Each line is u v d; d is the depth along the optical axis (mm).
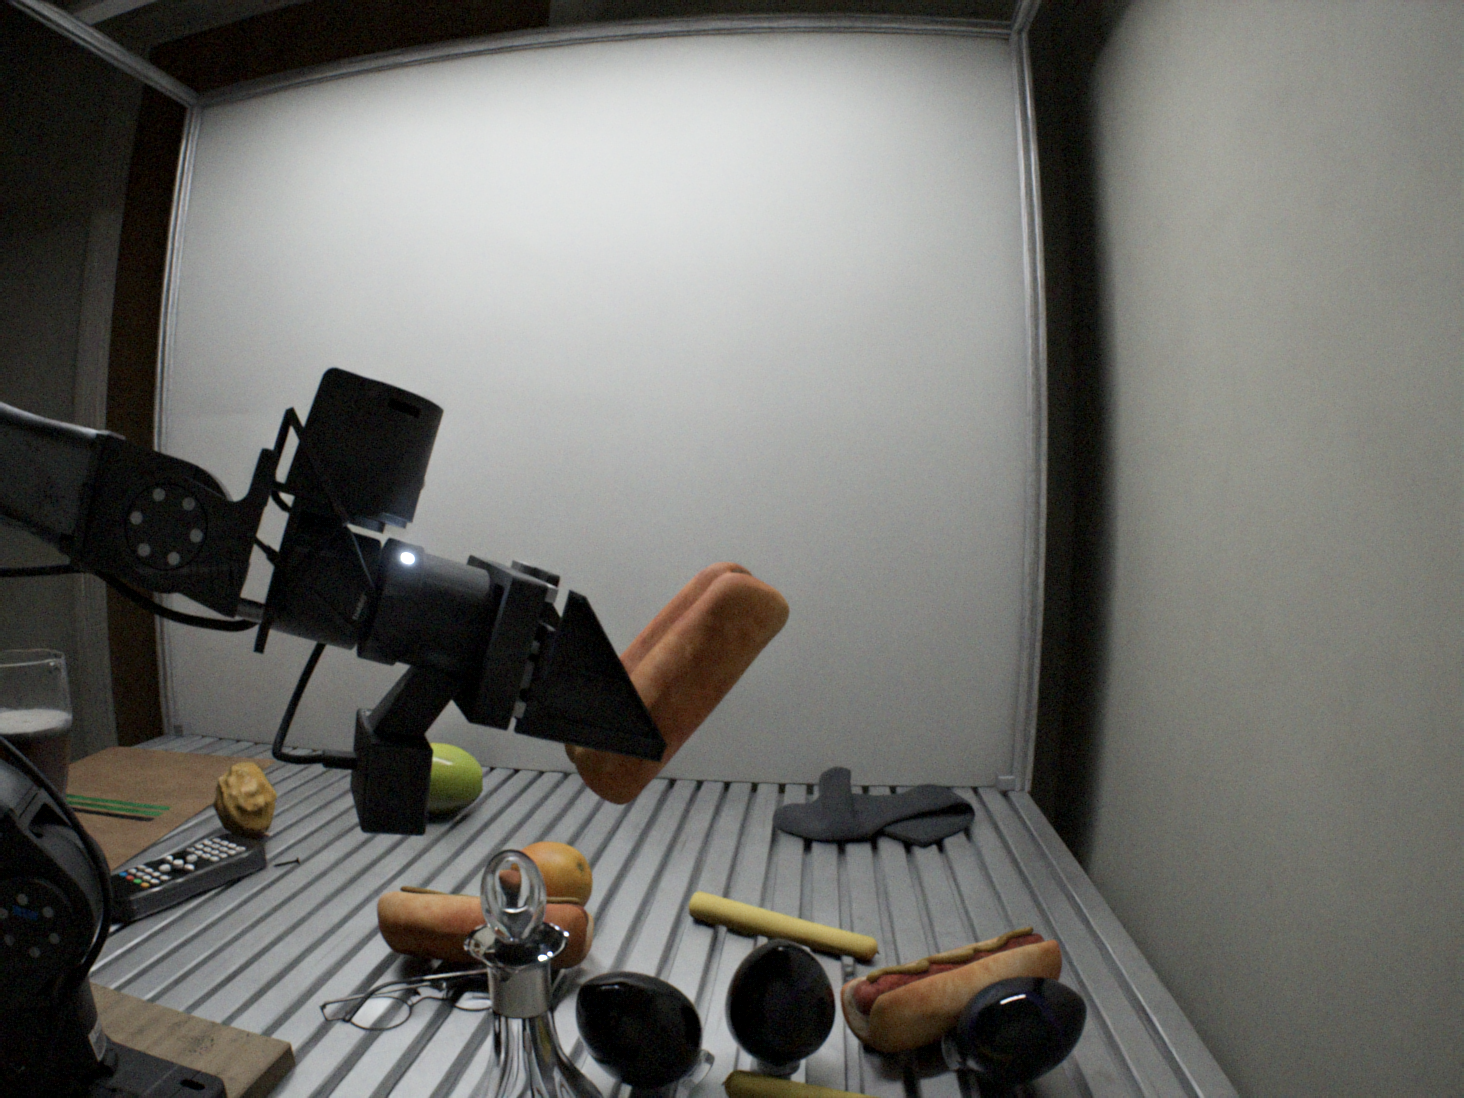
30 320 1316
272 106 1008
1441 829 363
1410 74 358
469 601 406
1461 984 321
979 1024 420
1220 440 682
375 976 536
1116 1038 461
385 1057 436
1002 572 965
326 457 365
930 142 938
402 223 1001
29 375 1322
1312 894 490
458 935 527
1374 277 433
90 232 1269
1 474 292
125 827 719
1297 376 543
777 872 745
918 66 932
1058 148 1123
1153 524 850
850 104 943
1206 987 631
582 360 992
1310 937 483
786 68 947
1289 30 481
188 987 472
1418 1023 348
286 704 1058
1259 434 608
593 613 409
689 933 626
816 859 775
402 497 388
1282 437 571
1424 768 386
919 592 975
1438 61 330
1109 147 923
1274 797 563
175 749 998
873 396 965
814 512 980
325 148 1004
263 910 600
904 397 962
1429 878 367
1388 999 382
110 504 318
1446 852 356
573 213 981
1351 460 476
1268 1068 501
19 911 290
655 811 920
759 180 960
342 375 367
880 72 937
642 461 993
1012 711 974
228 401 1039
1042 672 1177
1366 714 452
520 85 976
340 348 1019
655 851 789
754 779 1006
